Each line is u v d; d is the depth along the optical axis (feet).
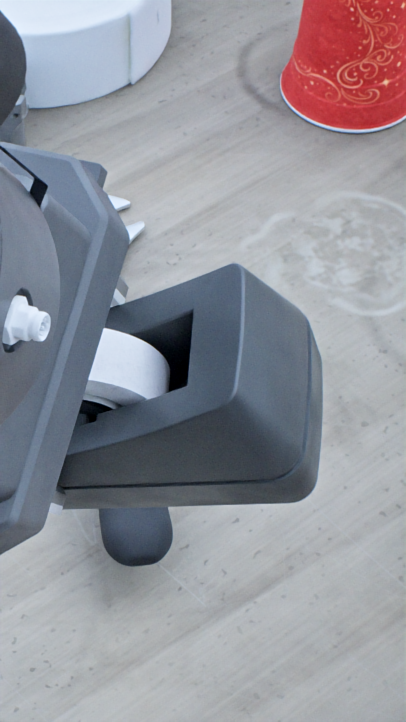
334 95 2.892
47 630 2.310
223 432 1.610
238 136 2.939
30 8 2.934
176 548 2.383
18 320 1.217
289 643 2.268
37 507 1.526
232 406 1.577
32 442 1.489
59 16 2.910
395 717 2.183
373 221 2.780
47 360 1.475
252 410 1.593
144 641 2.287
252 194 2.840
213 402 1.588
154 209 2.832
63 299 1.472
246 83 3.033
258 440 1.615
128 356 1.694
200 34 3.136
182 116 2.984
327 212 2.801
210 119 2.974
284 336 1.666
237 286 1.623
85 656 2.279
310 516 2.401
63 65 2.947
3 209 1.200
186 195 2.849
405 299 2.661
